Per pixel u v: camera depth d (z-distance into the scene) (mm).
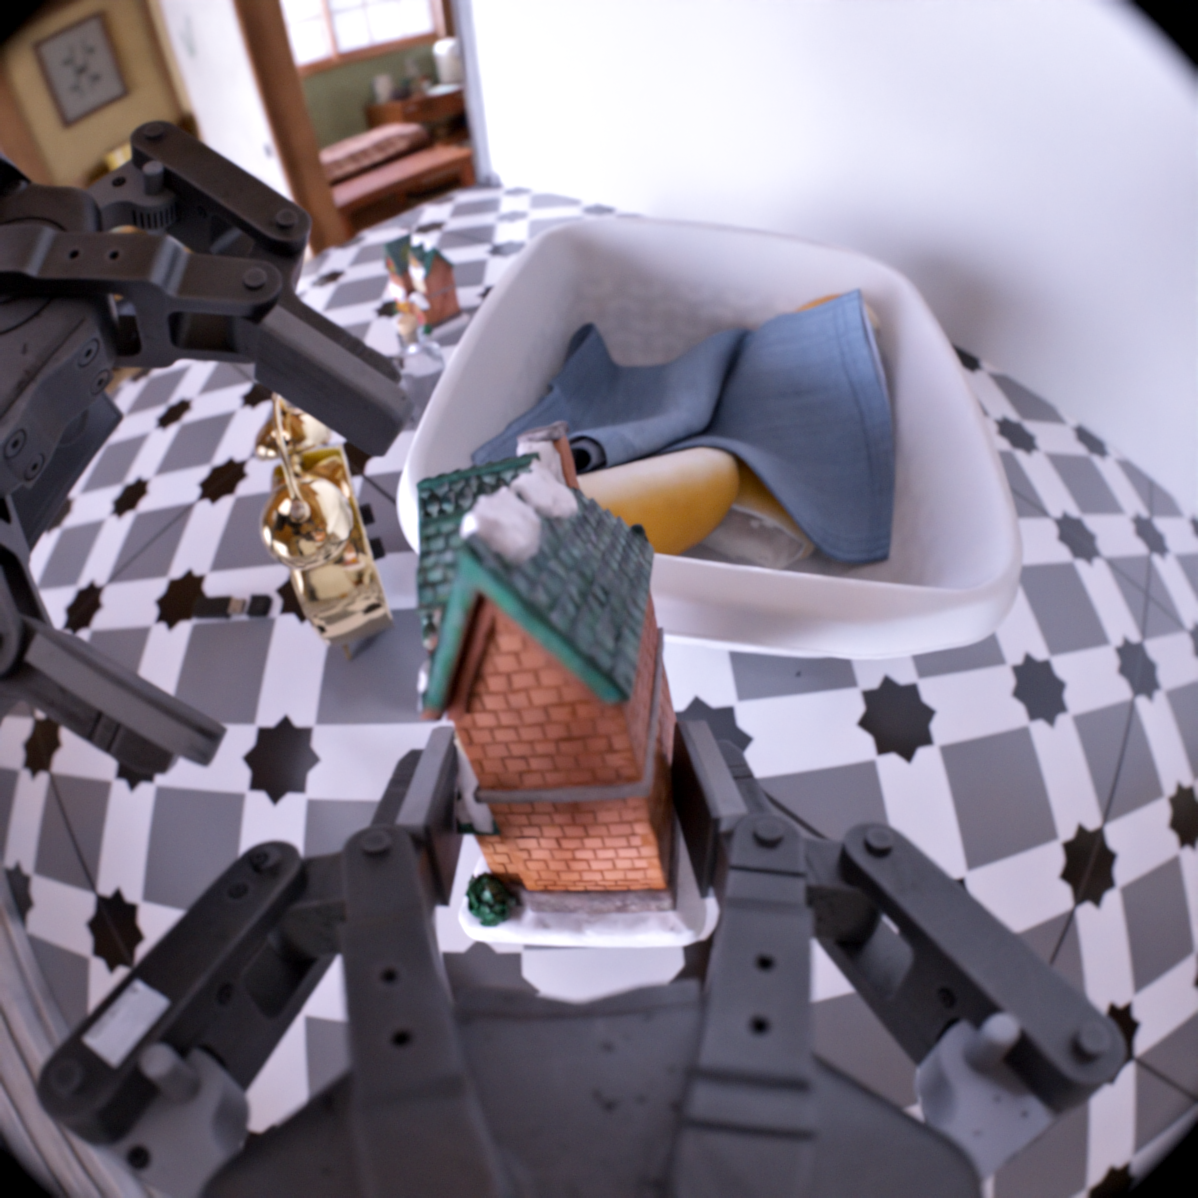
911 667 311
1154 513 374
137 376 541
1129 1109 136
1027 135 286
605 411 398
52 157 1297
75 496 431
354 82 2225
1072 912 219
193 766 289
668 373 356
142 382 530
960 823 258
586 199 697
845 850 79
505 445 282
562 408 335
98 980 209
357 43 2068
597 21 452
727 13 369
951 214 399
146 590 362
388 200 2858
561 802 98
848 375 303
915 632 176
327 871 80
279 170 1450
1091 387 403
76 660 65
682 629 190
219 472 425
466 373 253
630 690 82
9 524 73
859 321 279
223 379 506
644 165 595
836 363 306
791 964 54
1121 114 206
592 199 691
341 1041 211
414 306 489
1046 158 289
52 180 1375
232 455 435
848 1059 199
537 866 107
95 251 66
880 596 175
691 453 270
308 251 1754
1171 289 274
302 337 94
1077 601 328
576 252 350
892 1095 184
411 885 74
